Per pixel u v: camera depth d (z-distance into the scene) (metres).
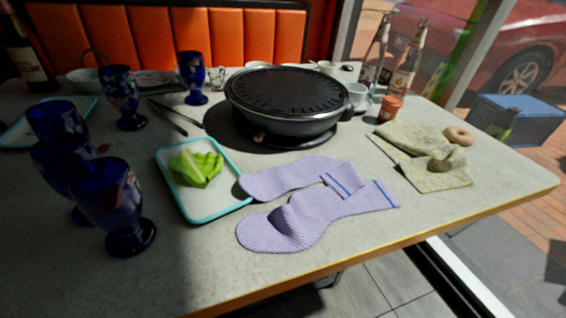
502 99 2.210
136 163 0.564
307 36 1.720
